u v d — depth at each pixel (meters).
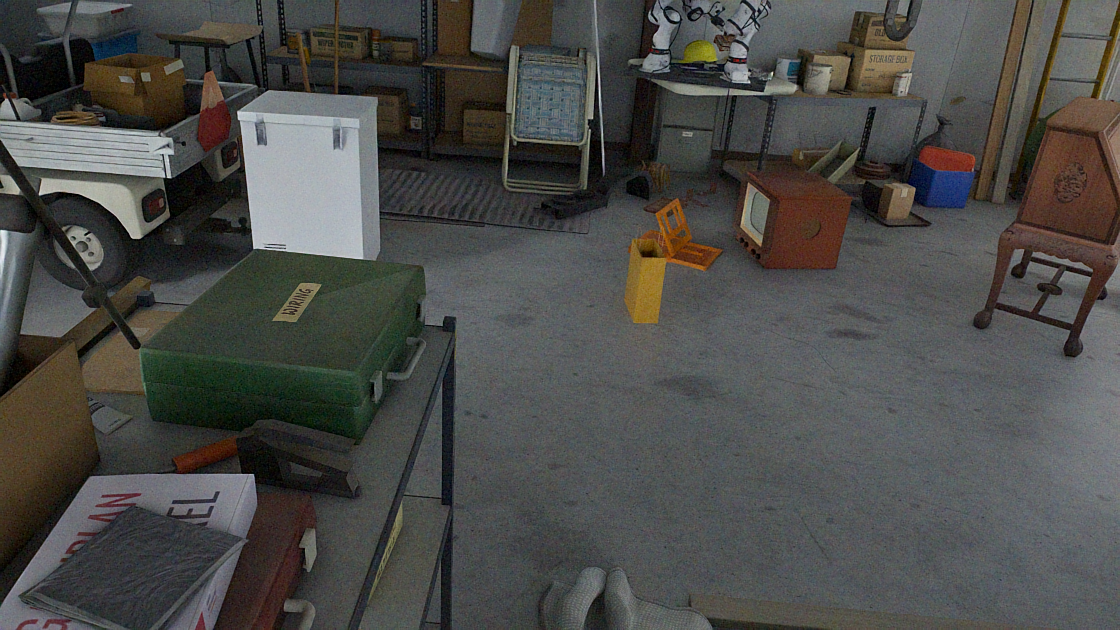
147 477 1.018
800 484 2.970
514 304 4.144
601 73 6.649
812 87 5.762
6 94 3.557
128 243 3.854
